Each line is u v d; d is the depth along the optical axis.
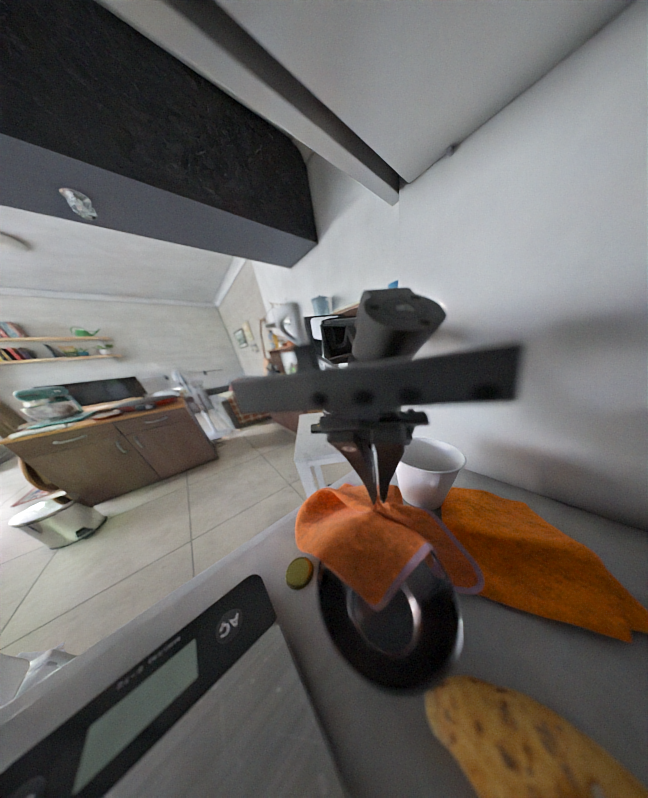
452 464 0.244
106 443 1.198
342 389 0.075
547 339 0.190
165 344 3.072
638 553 0.178
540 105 0.143
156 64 0.644
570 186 0.148
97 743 0.106
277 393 0.087
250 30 0.105
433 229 0.219
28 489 1.569
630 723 0.103
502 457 0.269
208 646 0.138
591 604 0.138
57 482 1.108
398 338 0.115
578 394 0.190
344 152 0.176
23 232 1.353
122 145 0.642
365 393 0.072
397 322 0.111
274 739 0.102
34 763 0.102
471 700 0.099
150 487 1.419
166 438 1.396
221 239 1.046
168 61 0.657
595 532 0.200
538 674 0.121
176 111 0.697
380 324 0.111
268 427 2.416
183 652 0.137
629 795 0.073
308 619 0.157
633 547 0.183
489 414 0.258
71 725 0.113
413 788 0.094
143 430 1.303
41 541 0.945
